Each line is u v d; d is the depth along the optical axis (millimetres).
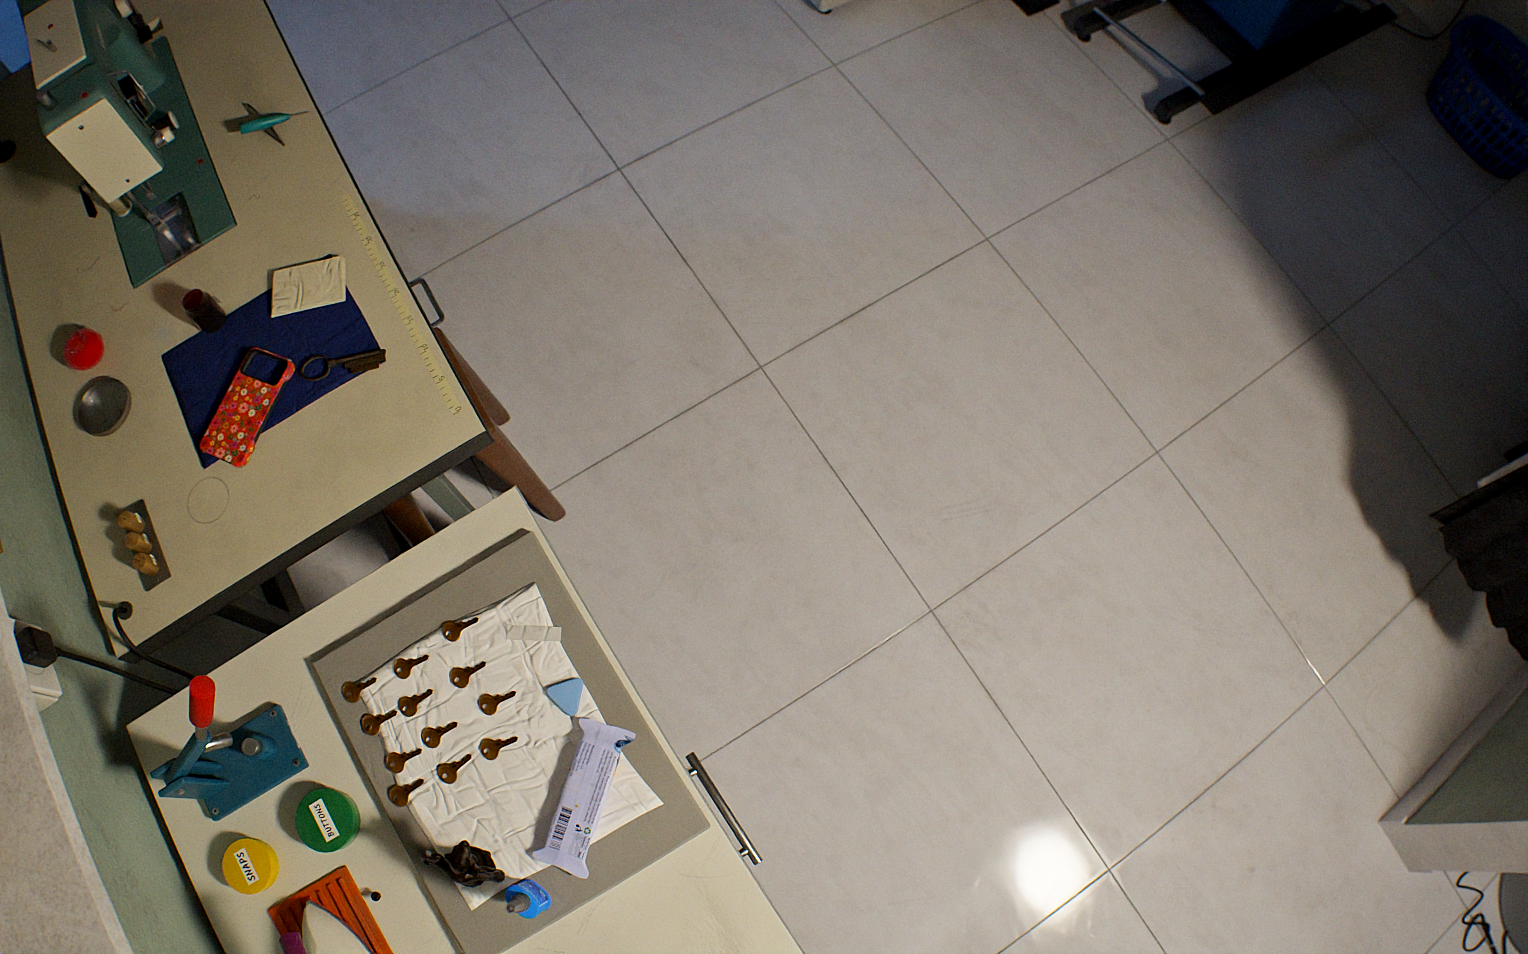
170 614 1064
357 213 1252
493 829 947
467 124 2227
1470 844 1446
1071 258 2121
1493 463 1973
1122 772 1748
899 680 1806
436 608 1024
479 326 2042
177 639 1279
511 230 2124
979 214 2154
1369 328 2084
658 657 1815
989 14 2373
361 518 1138
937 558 1886
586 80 2273
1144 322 2070
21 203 1270
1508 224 2213
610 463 1942
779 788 1737
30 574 969
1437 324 2095
